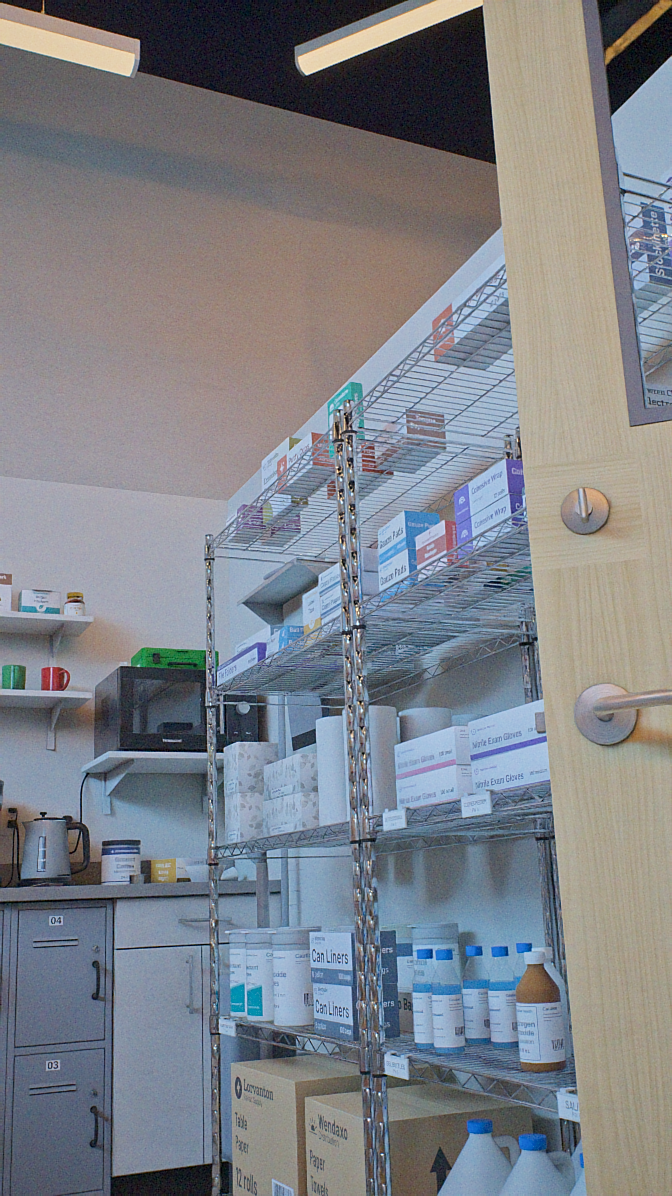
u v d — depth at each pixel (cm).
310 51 401.4
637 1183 107.5
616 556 121.9
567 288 130.7
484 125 556.5
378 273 507.5
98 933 344.5
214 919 293.2
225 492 449.7
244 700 386.7
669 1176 106.8
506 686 257.7
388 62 541.2
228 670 299.3
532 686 244.9
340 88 525.2
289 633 265.2
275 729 385.6
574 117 135.5
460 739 198.7
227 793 297.7
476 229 537.6
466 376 284.0
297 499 286.3
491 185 548.5
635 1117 108.9
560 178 134.2
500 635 261.5
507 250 134.2
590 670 119.9
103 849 381.8
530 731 177.9
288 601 381.9
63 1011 335.0
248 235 484.4
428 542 209.3
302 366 479.0
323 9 532.9
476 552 185.5
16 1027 328.8
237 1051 295.2
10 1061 325.9
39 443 423.5
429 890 283.1
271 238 488.8
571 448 126.2
